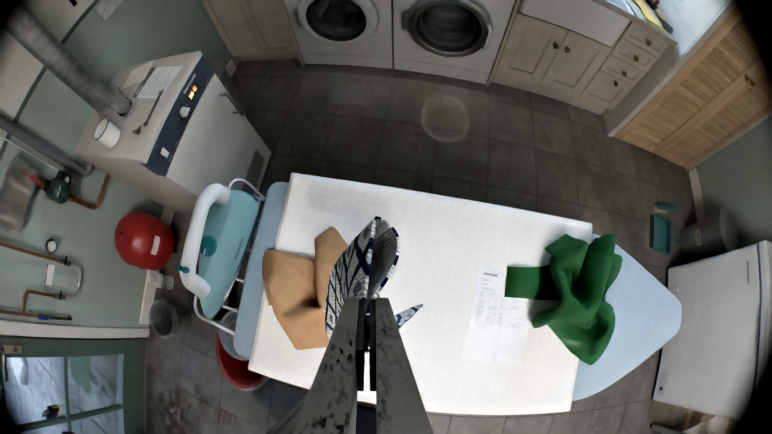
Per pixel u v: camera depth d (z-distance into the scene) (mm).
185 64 800
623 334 463
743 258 606
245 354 505
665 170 1478
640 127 1350
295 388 1257
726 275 713
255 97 1770
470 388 465
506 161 1544
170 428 1159
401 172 1552
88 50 677
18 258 501
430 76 1738
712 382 590
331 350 76
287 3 1299
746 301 534
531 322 495
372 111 1674
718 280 768
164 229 1223
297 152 1621
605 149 1544
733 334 564
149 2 899
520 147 1567
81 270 866
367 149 1602
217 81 974
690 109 974
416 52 1564
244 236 565
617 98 1347
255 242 571
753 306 480
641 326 461
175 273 1451
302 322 458
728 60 536
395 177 1546
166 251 1215
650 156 1516
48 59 417
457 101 1673
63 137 689
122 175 934
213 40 1535
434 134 1610
